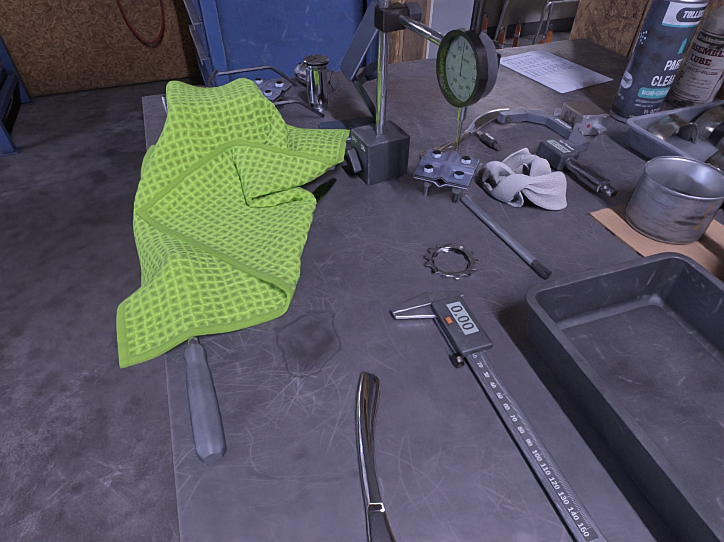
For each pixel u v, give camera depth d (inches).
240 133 22.36
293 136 24.15
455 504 12.22
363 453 12.92
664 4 24.10
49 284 68.18
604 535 11.70
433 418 14.01
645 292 17.13
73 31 109.37
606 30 37.77
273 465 12.95
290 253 18.25
